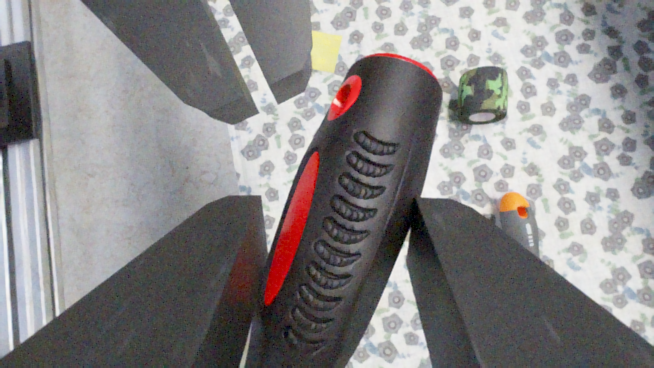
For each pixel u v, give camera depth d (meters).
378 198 0.086
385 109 0.091
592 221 0.379
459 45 0.419
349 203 0.085
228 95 0.085
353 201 0.085
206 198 0.407
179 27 0.084
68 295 0.398
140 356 0.055
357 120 0.091
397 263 0.383
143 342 0.057
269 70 0.085
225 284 0.068
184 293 0.067
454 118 0.405
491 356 0.054
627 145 0.390
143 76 0.436
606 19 0.414
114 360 0.054
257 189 0.405
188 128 0.422
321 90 0.420
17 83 0.404
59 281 0.395
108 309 0.064
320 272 0.083
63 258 0.405
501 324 0.059
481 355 0.054
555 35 0.415
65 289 0.400
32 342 0.058
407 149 0.091
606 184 0.384
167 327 0.060
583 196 0.384
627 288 0.367
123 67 0.440
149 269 0.073
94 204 0.414
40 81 0.432
